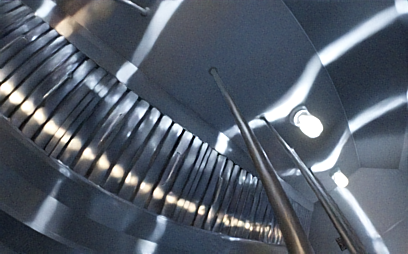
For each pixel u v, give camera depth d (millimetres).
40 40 361
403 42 306
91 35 491
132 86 555
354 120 762
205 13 508
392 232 594
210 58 594
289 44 575
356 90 608
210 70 612
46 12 374
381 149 777
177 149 610
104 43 522
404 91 422
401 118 518
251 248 681
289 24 533
